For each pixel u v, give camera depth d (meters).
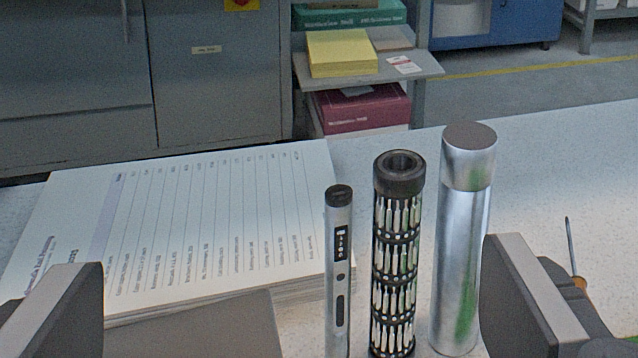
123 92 1.930
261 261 0.536
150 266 0.521
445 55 3.270
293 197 0.622
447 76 3.029
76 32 1.822
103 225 0.562
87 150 1.962
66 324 0.092
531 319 0.097
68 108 1.882
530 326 0.097
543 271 0.109
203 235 0.561
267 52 2.088
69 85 1.862
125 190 0.611
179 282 0.507
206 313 0.406
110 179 0.625
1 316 0.094
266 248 0.552
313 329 0.510
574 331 0.093
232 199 0.612
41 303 0.091
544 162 0.774
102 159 1.989
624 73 3.240
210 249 0.545
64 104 1.874
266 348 0.385
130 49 1.896
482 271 0.125
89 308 0.101
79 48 1.839
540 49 3.458
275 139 2.205
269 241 0.560
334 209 0.407
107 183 0.619
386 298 0.451
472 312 0.486
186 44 1.975
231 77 2.068
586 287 0.552
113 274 0.509
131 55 1.903
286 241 0.562
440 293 0.479
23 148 1.885
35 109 1.846
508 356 0.107
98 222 0.565
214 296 0.500
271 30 2.069
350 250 0.427
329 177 0.659
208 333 0.392
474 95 2.862
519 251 0.116
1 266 0.545
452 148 0.437
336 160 0.741
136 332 0.388
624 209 0.696
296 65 2.065
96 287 0.104
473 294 0.480
